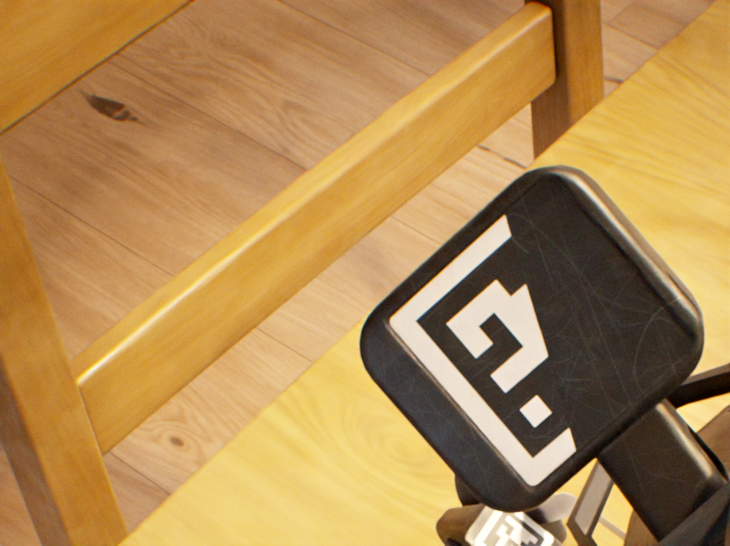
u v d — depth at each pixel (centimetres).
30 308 71.2
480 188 179.7
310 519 62.6
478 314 32.2
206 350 82.6
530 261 31.9
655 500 32.0
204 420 161.9
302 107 186.7
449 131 89.8
